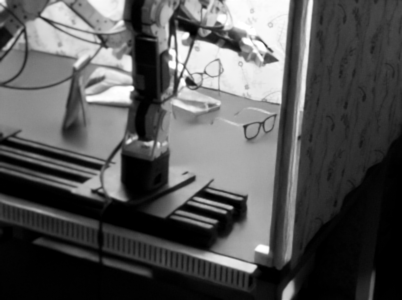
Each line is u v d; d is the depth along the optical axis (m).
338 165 1.992
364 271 2.693
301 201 1.771
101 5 2.821
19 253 3.034
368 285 2.702
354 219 3.363
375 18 2.054
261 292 1.837
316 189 1.891
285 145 1.717
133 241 1.863
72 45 2.914
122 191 1.916
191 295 2.902
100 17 2.222
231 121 2.529
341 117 1.944
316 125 1.778
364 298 2.720
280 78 2.684
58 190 1.945
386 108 2.317
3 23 2.089
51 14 2.893
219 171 2.206
